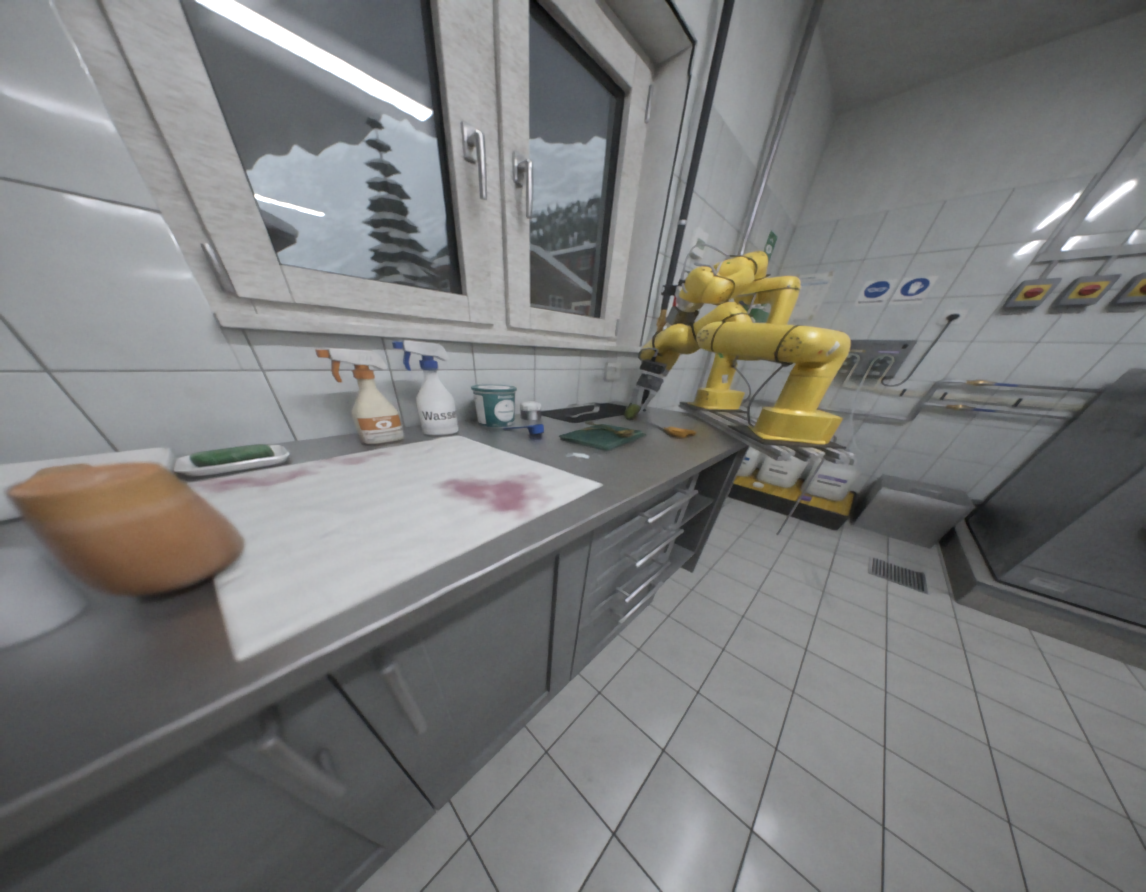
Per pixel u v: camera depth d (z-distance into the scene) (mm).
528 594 446
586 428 757
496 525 350
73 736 152
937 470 1774
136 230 395
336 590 248
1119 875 599
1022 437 1535
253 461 456
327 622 220
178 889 256
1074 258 1268
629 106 889
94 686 174
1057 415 1445
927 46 1199
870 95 1428
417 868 566
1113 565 1030
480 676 455
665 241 1086
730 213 1284
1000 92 1257
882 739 799
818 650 1038
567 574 489
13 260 351
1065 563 1096
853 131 1535
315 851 364
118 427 452
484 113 681
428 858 577
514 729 643
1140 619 1034
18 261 353
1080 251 1255
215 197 483
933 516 1603
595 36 748
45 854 182
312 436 621
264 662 191
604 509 400
